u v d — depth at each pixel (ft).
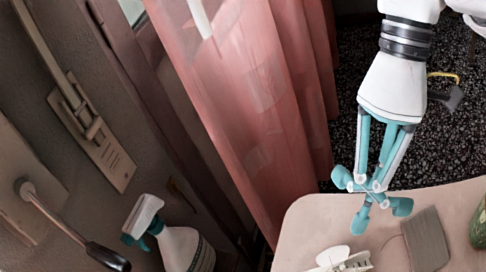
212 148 2.743
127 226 1.335
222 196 2.711
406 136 0.808
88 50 1.528
